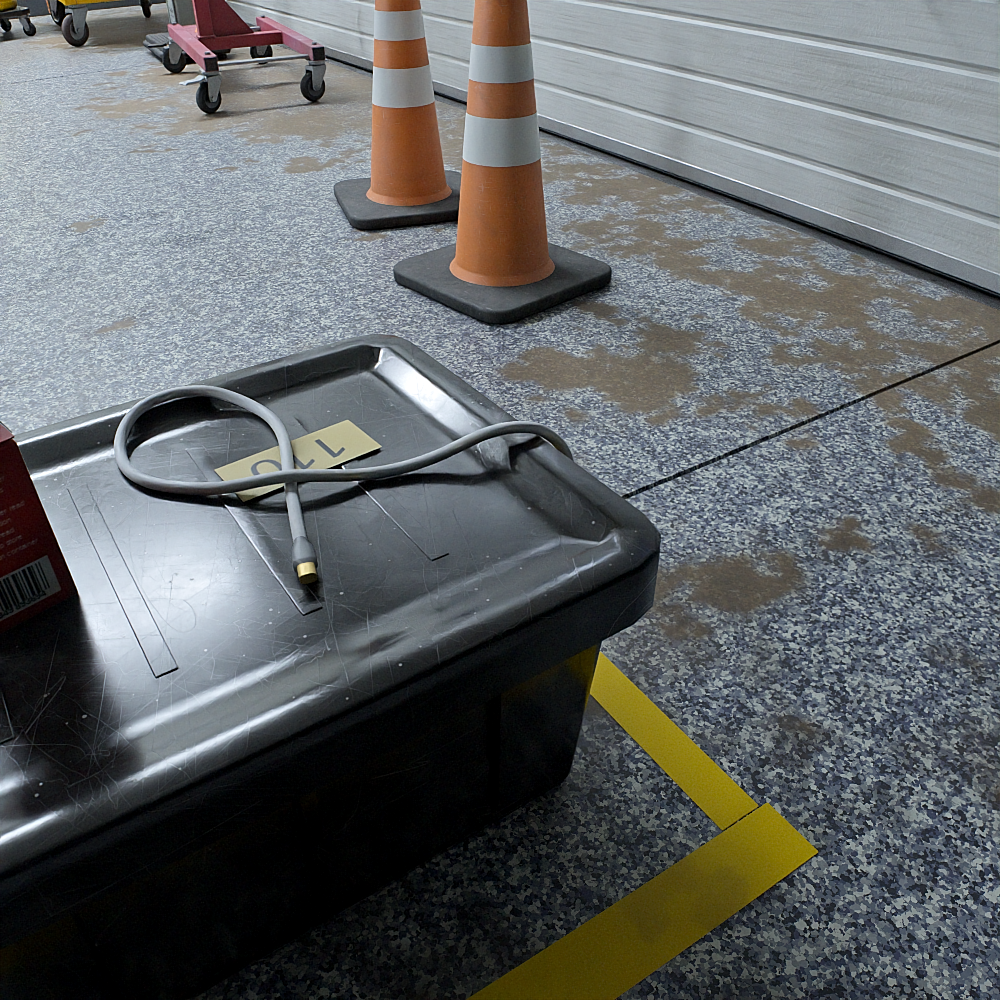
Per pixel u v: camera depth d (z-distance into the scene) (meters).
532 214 1.295
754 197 1.676
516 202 1.273
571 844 0.595
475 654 0.429
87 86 2.789
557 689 0.543
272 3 3.363
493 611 0.447
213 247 1.537
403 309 1.311
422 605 0.464
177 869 0.424
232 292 1.371
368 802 0.491
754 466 0.966
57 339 1.243
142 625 0.451
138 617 0.456
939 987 0.511
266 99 2.548
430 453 0.562
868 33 1.366
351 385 0.659
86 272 1.452
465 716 0.498
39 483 0.558
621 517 0.510
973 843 0.589
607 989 0.515
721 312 1.297
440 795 0.534
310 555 0.480
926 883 0.566
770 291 1.361
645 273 1.421
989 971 0.517
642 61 1.814
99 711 0.406
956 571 0.820
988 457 0.979
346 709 0.398
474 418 0.601
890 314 1.292
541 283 1.332
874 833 0.598
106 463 0.576
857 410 1.064
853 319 1.277
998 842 0.589
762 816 0.610
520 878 0.575
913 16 1.294
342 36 2.943
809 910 0.553
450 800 0.546
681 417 1.052
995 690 0.700
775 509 0.902
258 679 0.422
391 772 0.487
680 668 0.725
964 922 0.543
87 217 1.688
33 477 0.564
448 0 2.337
